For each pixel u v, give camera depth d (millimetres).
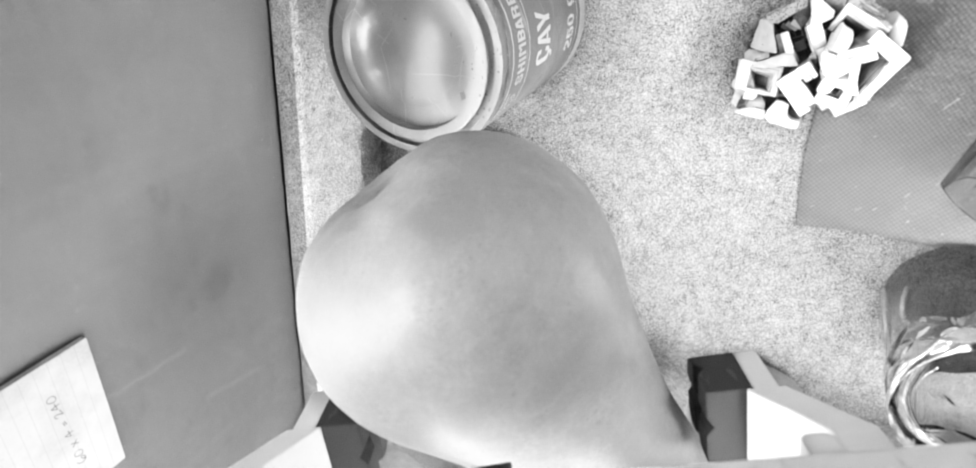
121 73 301
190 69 335
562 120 422
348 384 117
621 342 127
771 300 420
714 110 379
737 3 348
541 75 354
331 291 116
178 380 399
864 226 373
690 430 150
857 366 417
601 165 426
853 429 114
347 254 117
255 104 387
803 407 122
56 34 268
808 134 364
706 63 369
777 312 423
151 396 382
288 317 488
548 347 112
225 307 418
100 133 300
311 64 388
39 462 319
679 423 145
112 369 349
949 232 356
